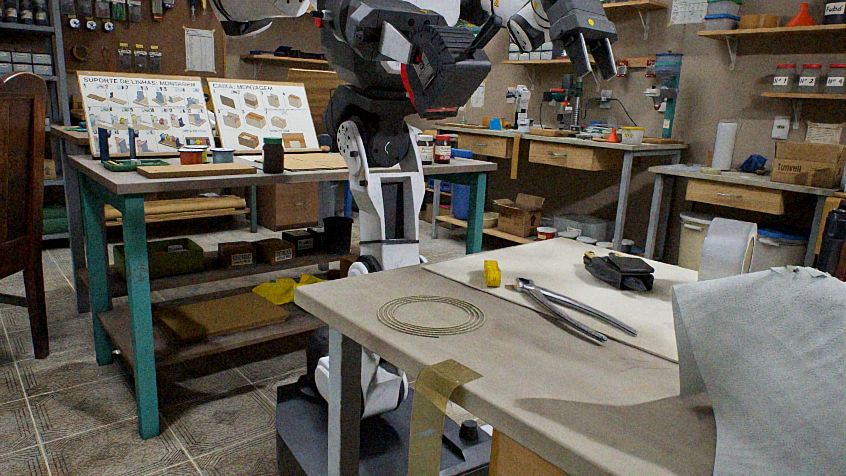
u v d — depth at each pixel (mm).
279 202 4387
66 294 2951
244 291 2472
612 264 873
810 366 433
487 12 1327
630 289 844
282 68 4804
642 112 3655
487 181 4682
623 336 675
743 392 471
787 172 2662
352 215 5173
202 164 1866
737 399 475
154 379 1757
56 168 3932
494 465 581
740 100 3205
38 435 1778
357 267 1367
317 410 1671
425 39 581
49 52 3759
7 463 1641
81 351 2339
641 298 811
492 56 4561
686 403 536
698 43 3343
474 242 2536
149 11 4070
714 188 2892
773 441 453
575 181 4101
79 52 3857
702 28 3316
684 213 3198
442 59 566
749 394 467
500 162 4627
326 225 3067
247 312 2168
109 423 1856
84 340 2439
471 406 544
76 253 2653
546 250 1049
